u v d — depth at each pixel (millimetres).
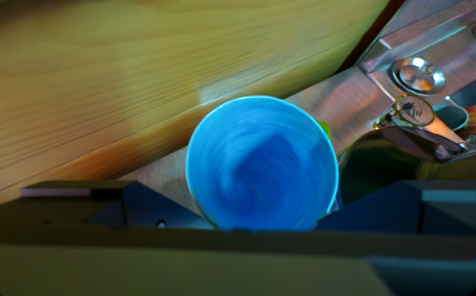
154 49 148
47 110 147
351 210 59
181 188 246
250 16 168
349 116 299
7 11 95
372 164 136
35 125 153
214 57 187
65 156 197
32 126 152
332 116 298
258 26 182
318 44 263
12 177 186
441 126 297
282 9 179
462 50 379
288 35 215
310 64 302
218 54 186
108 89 157
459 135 470
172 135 271
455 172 102
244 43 191
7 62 112
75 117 164
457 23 357
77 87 143
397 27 299
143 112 201
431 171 115
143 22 129
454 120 544
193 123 273
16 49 109
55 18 106
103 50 131
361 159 142
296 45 239
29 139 161
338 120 295
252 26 178
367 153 143
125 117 193
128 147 241
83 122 173
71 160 210
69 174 227
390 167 130
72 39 117
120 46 134
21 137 155
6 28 100
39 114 147
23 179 196
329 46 283
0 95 124
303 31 223
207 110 263
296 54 256
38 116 148
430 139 136
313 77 351
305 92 314
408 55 364
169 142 283
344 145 278
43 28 107
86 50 126
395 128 158
